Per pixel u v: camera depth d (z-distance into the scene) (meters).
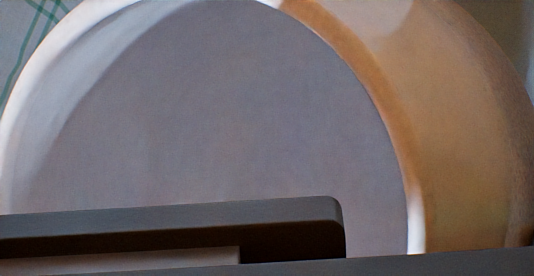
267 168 0.257
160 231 0.143
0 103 0.301
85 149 0.226
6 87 0.300
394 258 0.132
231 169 0.258
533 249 0.131
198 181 0.256
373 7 0.183
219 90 0.252
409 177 0.169
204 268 0.133
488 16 0.246
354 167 0.248
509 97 0.198
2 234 0.144
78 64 0.206
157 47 0.231
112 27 0.204
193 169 0.255
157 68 0.237
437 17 0.195
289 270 0.131
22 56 0.297
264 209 0.146
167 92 0.244
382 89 0.171
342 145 0.249
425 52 0.183
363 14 0.179
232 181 0.258
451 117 0.179
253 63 0.251
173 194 0.252
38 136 0.207
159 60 0.235
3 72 0.300
